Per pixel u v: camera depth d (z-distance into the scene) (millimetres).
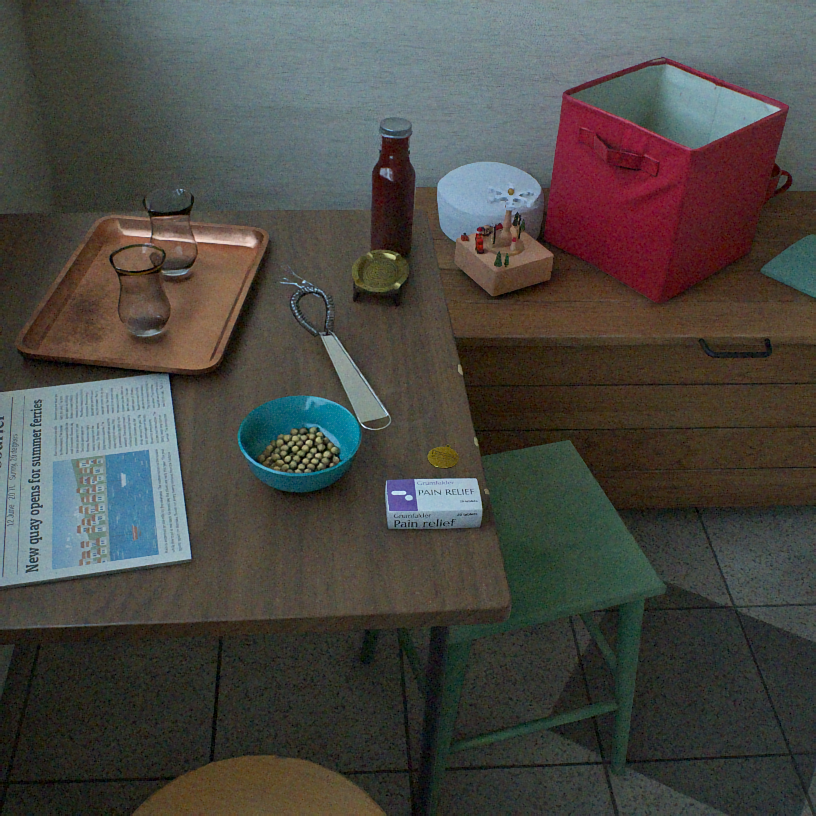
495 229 1755
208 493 1043
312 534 1007
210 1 1864
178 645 1787
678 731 1696
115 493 1031
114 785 1581
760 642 1842
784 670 1798
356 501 1043
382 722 1687
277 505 1034
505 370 1785
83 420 1112
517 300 1787
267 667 1760
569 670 1781
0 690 1688
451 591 959
